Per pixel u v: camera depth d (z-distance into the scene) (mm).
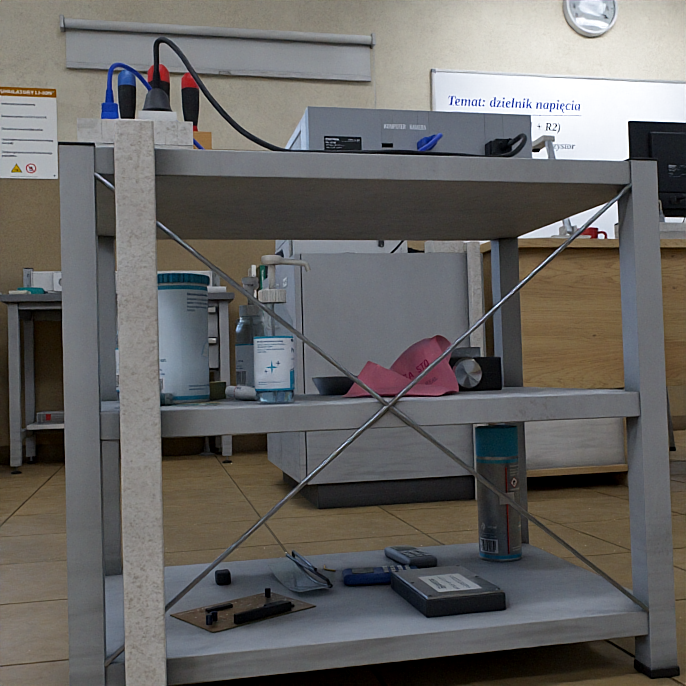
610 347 2539
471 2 4436
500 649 978
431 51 4378
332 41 4224
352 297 2362
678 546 1731
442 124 1142
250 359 1192
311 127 1103
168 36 4076
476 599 1028
